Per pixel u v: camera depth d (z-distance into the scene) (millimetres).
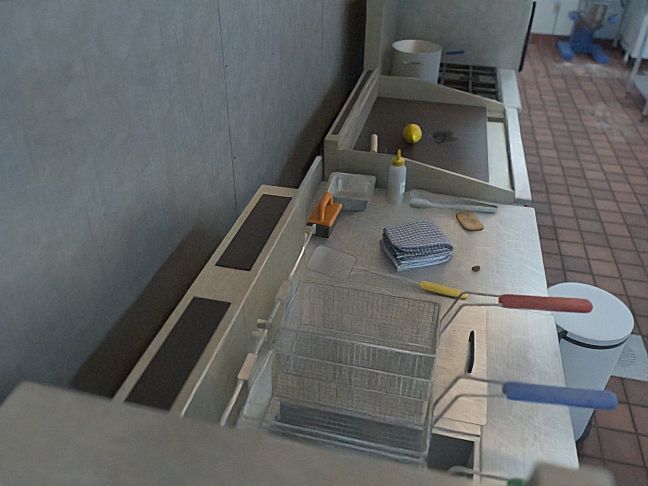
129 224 995
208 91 1244
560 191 3797
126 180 964
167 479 473
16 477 471
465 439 1076
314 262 1573
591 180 3942
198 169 1253
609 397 810
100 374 971
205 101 1236
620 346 1792
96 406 537
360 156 1926
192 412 820
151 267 1101
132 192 989
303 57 2000
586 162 4191
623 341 1782
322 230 1660
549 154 4301
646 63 6501
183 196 1197
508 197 1877
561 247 3223
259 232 1175
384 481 474
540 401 830
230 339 946
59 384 857
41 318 794
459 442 1085
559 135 4622
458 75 3165
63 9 744
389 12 2754
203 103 1227
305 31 1975
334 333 1306
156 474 476
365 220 1766
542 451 1045
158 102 1033
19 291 741
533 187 3841
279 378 1188
